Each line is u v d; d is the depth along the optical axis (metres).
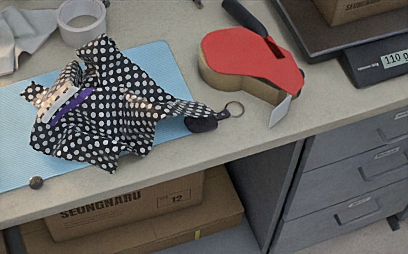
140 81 1.108
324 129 1.130
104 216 1.598
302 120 1.115
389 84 1.165
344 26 1.169
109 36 1.204
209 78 1.130
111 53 1.080
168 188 1.582
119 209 1.592
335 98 1.143
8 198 1.016
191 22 1.228
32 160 1.053
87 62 1.128
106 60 1.081
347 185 1.500
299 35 1.155
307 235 1.714
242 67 1.103
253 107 1.127
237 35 1.142
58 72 1.152
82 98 1.020
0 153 1.058
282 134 1.099
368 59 1.154
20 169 1.043
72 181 1.038
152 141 1.048
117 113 1.068
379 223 1.990
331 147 1.278
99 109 1.038
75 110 1.037
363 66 1.149
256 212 1.695
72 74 1.065
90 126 1.059
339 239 1.958
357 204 1.652
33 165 1.048
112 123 1.059
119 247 1.652
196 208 1.720
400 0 1.176
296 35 1.180
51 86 1.135
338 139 1.258
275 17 1.243
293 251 1.794
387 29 1.170
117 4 1.249
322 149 1.270
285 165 1.355
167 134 1.089
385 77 1.152
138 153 1.061
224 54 1.118
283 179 1.395
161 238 1.674
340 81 1.164
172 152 1.073
